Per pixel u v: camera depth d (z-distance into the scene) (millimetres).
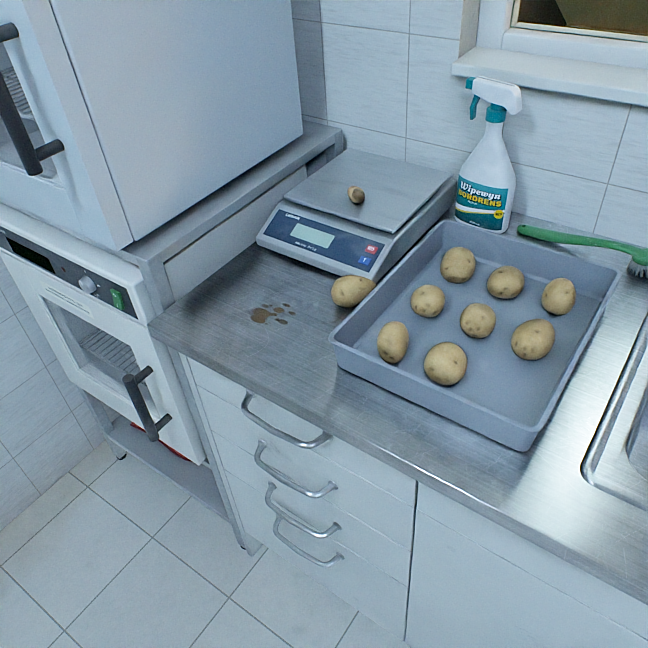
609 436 722
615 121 921
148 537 1629
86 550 1612
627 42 927
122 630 1446
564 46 964
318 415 781
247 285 1005
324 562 1145
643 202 970
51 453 1730
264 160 1139
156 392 1179
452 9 968
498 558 801
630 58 918
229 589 1505
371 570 1108
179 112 898
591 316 885
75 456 1815
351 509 995
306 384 824
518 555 766
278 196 1185
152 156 885
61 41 712
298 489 973
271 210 1182
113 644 1423
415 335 879
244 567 1546
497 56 999
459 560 872
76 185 848
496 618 914
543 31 997
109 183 842
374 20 1062
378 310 902
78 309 1159
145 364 1120
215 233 1067
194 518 1664
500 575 826
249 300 974
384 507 916
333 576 1261
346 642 1391
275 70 1044
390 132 1187
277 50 1029
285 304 959
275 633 1417
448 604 991
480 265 998
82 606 1497
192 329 928
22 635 1453
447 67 1033
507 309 909
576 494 669
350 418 773
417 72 1073
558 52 975
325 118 1265
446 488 698
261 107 1048
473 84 936
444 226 1012
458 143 1109
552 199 1063
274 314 941
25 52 717
